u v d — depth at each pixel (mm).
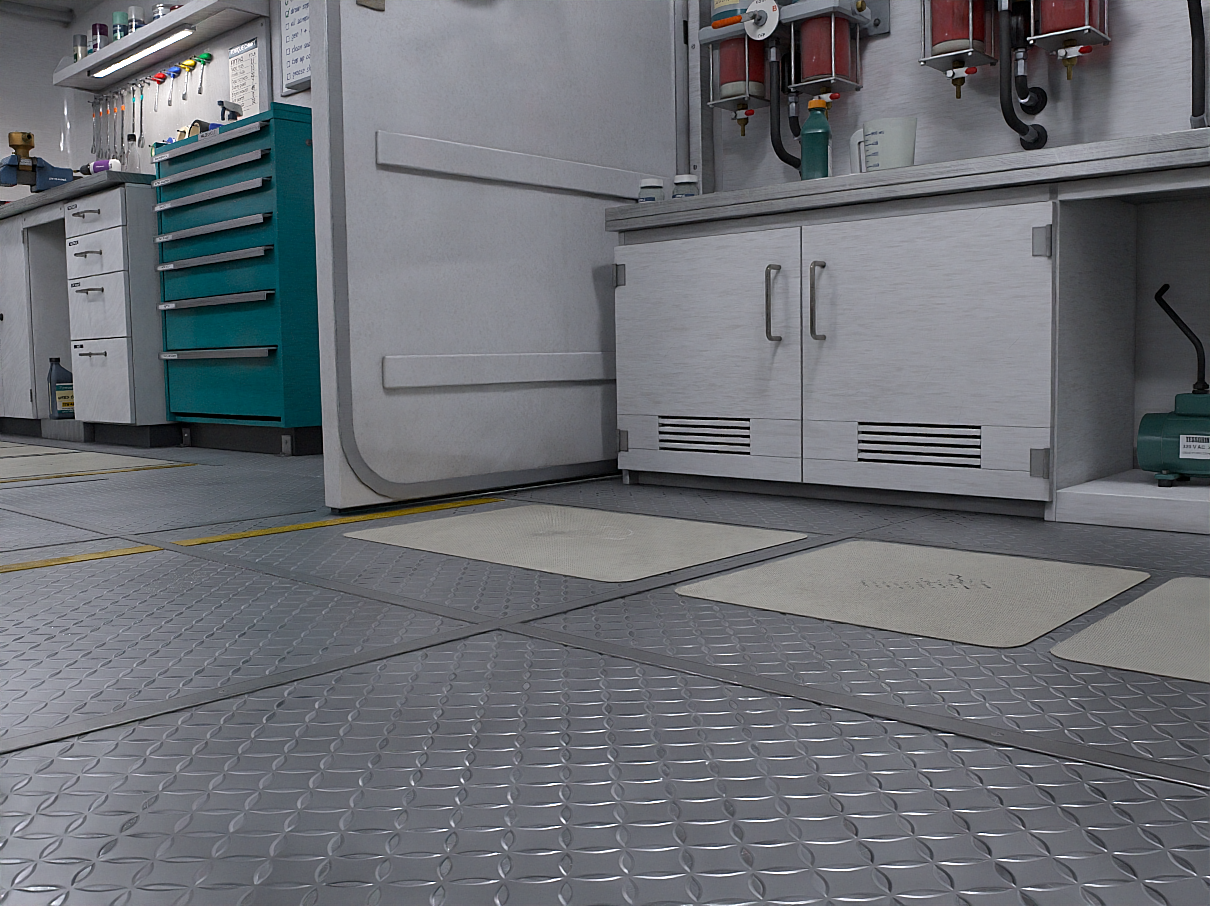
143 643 1060
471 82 2089
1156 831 602
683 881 561
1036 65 2038
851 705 833
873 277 1872
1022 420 1713
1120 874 554
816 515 1827
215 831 629
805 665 950
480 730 799
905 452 1967
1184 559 1380
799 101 2397
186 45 4212
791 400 2004
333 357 1897
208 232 3264
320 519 1883
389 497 1993
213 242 3314
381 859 592
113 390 3615
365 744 772
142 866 584
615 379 2427
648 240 2230
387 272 1967
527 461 2242
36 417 4161
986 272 1735
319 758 746
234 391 3290
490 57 2120
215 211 3293
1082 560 1380
